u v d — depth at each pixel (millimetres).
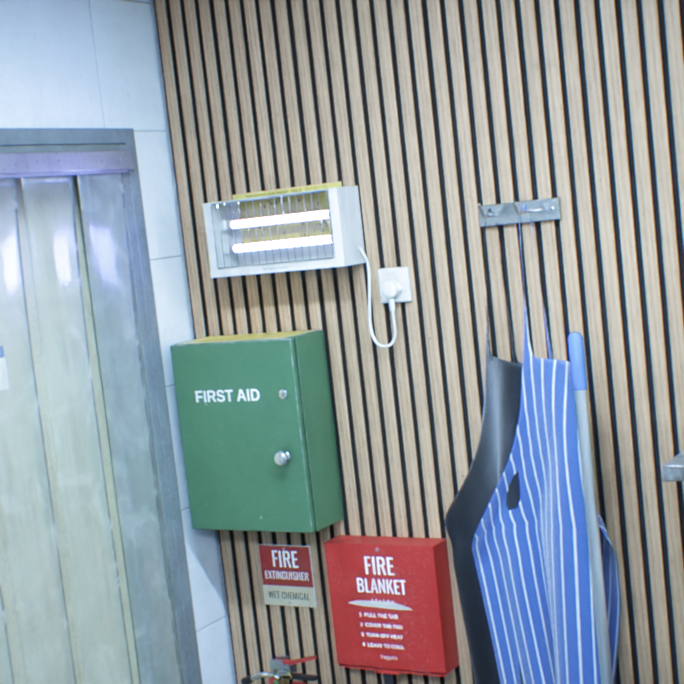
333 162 2978
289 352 2943
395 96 2877
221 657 3305
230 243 3111
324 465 3035
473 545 2764
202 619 3246
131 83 3096
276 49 3017
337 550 3040
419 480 2989
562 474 2648
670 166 2599
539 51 2705
